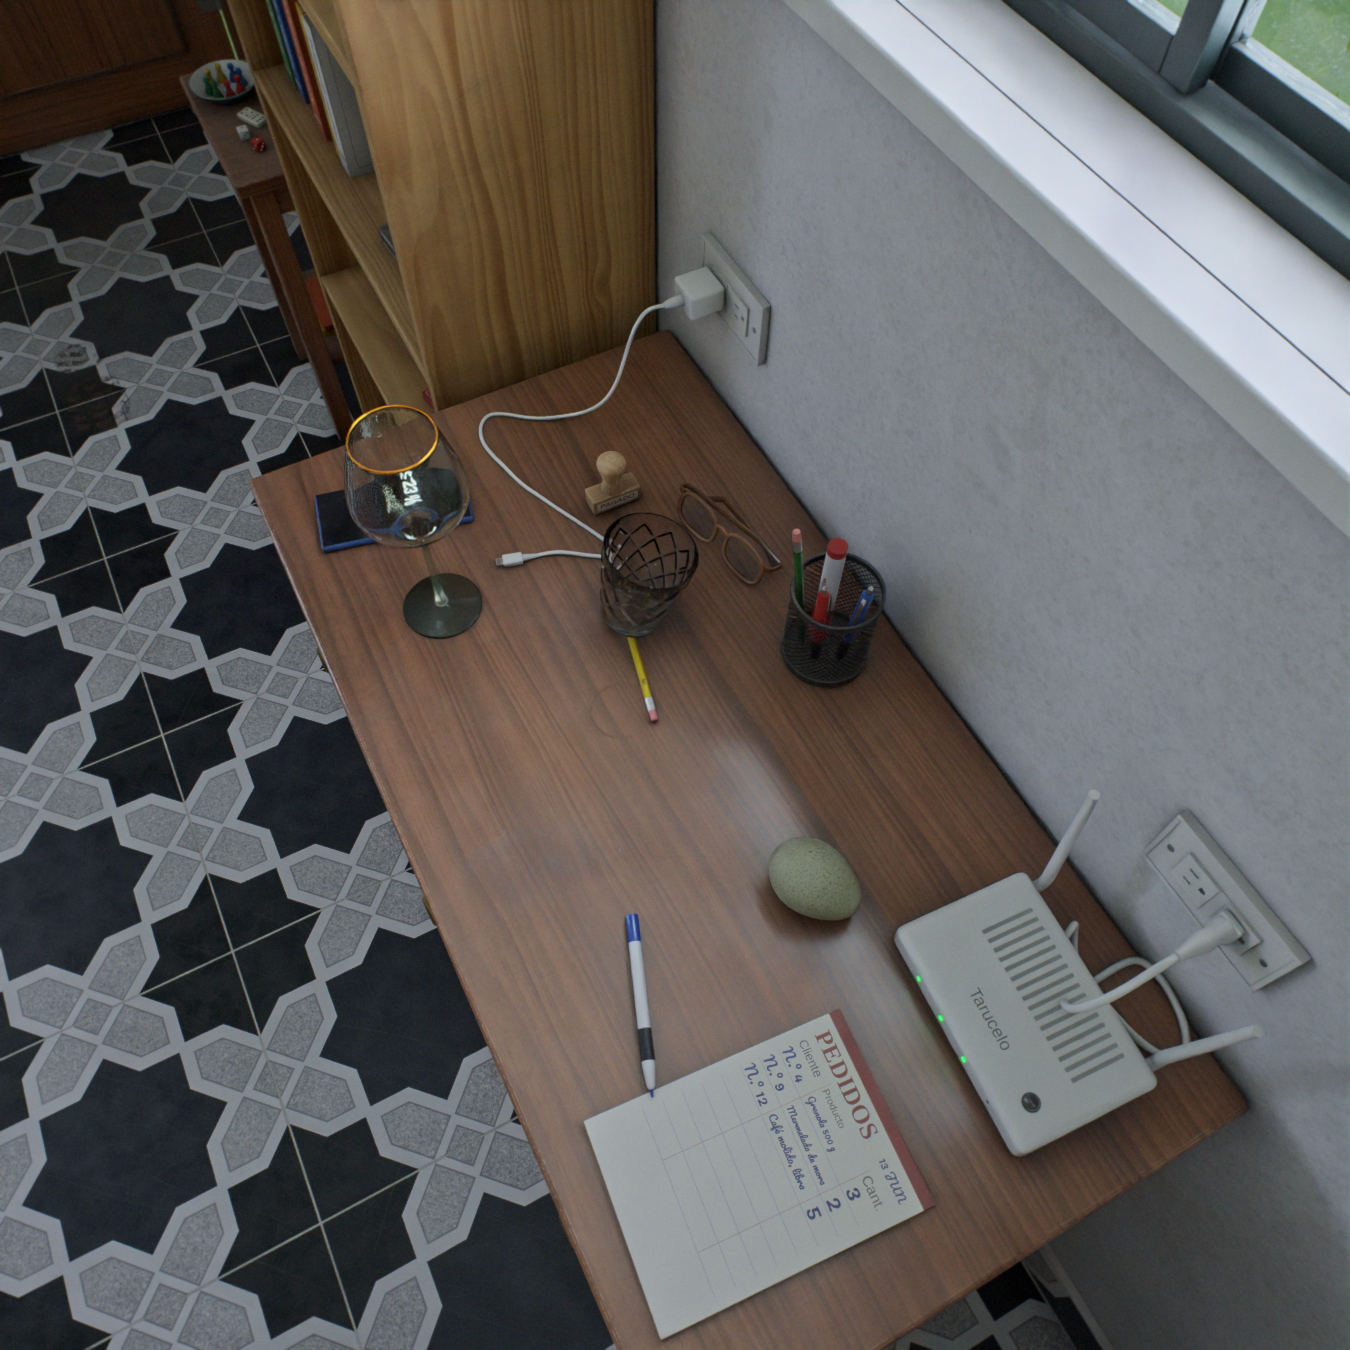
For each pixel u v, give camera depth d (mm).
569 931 882
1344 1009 691
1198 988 829
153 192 2549
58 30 2456
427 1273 1423
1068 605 782
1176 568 667
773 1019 848
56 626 1931
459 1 885
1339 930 667
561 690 997
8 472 2111
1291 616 602
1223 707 680
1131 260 561
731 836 926
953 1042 822
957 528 873
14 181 2566
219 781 1780
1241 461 590
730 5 864
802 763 961
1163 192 590
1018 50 659
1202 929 738
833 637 1026
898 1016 850
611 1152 792
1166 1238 1048
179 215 2508
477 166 1007
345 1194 1470
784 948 877
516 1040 838
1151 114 622
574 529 1092
